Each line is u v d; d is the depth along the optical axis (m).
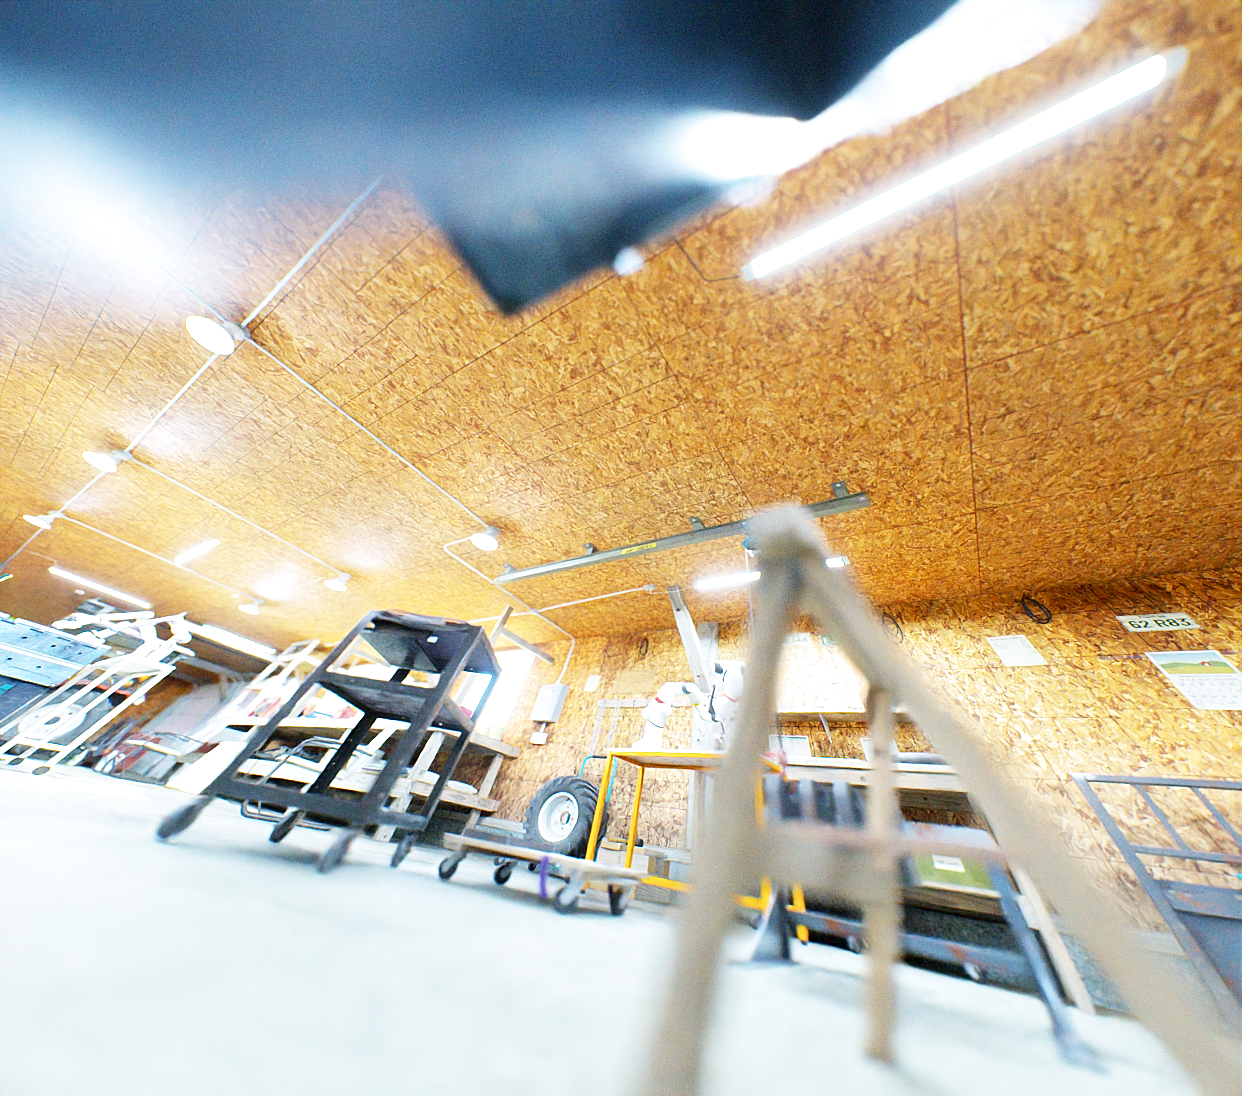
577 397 2.363
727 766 0.411
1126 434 2.043
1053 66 1.219
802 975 1.053
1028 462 2.246
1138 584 2.762
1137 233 1.471
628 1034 0.493
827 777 2.192
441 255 1.882
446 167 0.095
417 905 0.987
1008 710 2.542
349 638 1.809
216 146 0.059
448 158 0.092
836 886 0.518
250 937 0.567
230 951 0.507
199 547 4.435
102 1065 0.279
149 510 4.187
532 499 3.130
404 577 4.486
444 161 0.092
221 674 8.915
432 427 2.713
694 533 2.984
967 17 0.240
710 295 1.842
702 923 0.326
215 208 0.069
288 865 1.186
